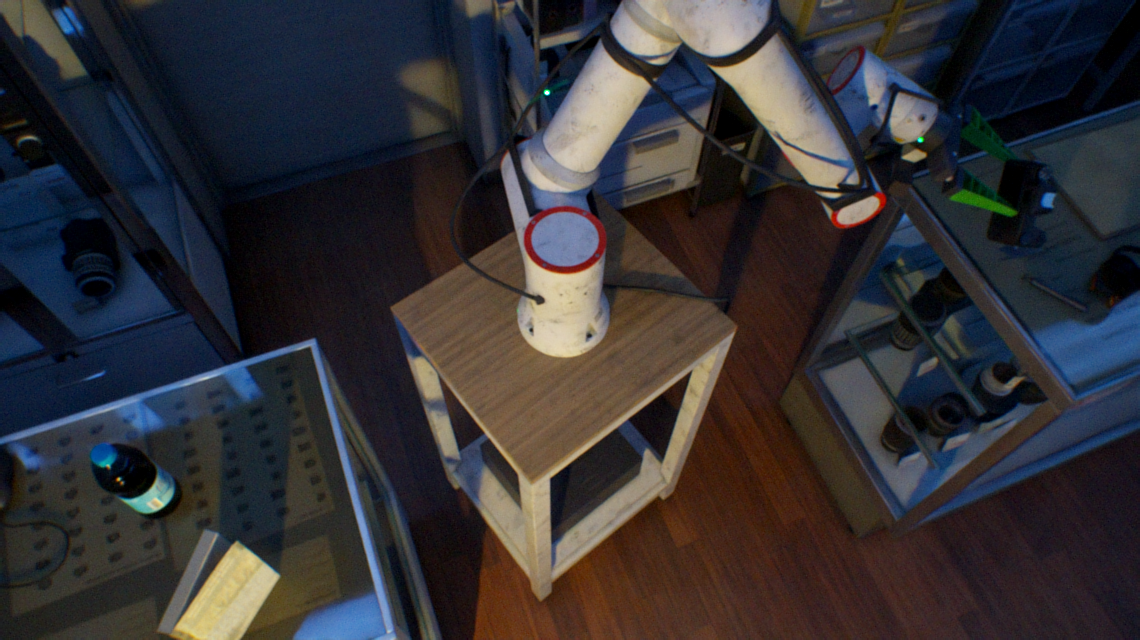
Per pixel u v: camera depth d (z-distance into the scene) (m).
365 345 2.222
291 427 1.112
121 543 1.025
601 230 1.127
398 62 2.336
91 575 1.004
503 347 1.268
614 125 1.087
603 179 2.109
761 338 2.261
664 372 1.251
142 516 1.043
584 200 1.191
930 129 1.145
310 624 0.979
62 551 1.018
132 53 1.941
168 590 0.996
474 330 1.283
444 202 2.489
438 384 1.529
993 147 1.223
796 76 0.912
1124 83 2.830
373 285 2.325
